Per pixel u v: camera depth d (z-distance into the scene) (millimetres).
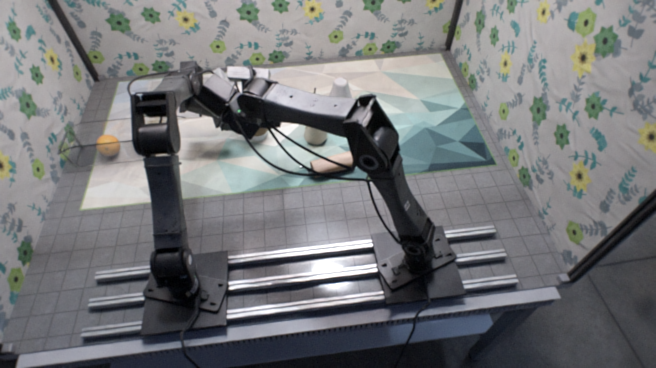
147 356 930
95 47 1397
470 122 1318
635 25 732
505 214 1099
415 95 1405
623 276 1771
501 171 1192
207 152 1257
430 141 1269
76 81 1358
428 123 1319
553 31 956
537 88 1041
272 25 1413
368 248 1033
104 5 1289
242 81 864
